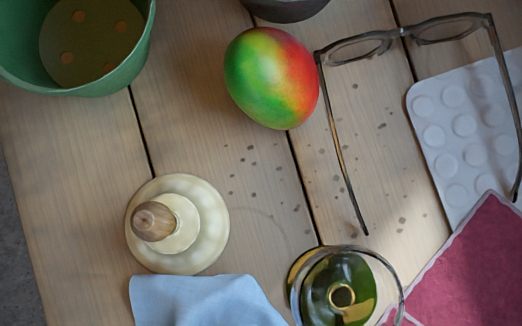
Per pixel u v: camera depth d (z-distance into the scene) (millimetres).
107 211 598
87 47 610
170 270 583
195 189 584
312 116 606
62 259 594
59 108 607
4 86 608
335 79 610
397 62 611
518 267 587
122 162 602
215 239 582
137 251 585
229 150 603
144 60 592
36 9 595
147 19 513
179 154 603
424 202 599
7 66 523
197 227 543
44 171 601
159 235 455
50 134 604
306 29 614
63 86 606
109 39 611
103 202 598
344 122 606
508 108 603
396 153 603
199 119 606
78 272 593
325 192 600
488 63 607
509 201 595
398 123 606
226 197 599
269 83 529
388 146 604
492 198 592
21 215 597
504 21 615
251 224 597
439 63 611
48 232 596
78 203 598
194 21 614
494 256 587
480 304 587
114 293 591
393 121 606
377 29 614
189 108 607
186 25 614
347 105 607
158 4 616
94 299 590
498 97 604
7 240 1440
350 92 608
